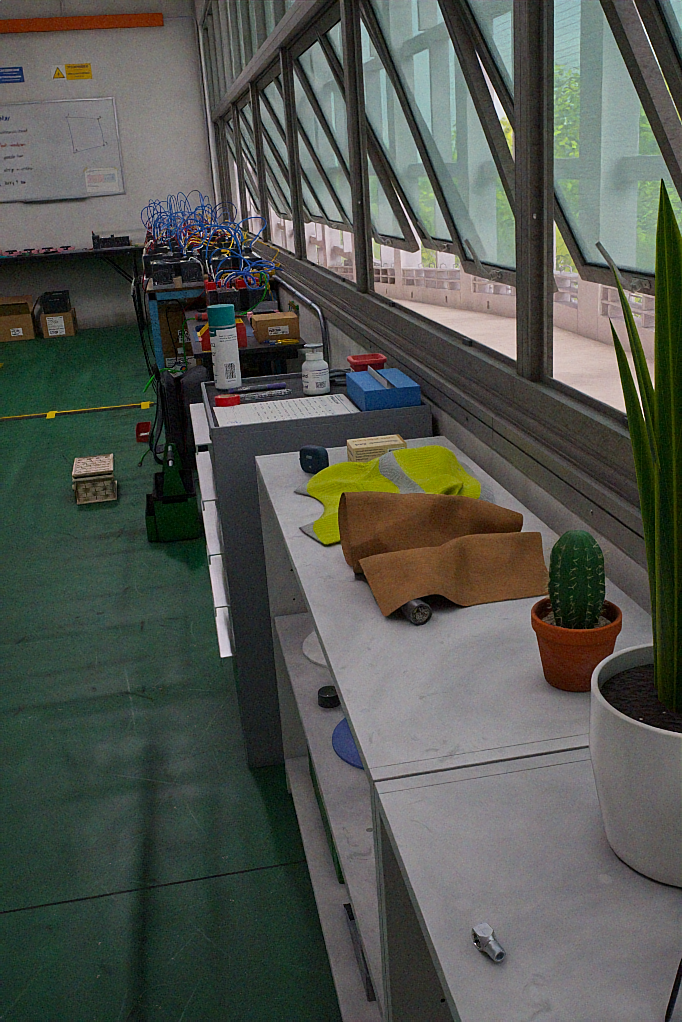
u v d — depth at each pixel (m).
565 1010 0.625
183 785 2.207
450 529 1.364
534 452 1.525
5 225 9.224
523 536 1.306
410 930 0.907
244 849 1.982
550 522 1.509
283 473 1.800
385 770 0.888
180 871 1.931
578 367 4.000
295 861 1.937
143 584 3.339
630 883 0.730
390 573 1.220
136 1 8.849
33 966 1.718
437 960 0.676
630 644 1.086
